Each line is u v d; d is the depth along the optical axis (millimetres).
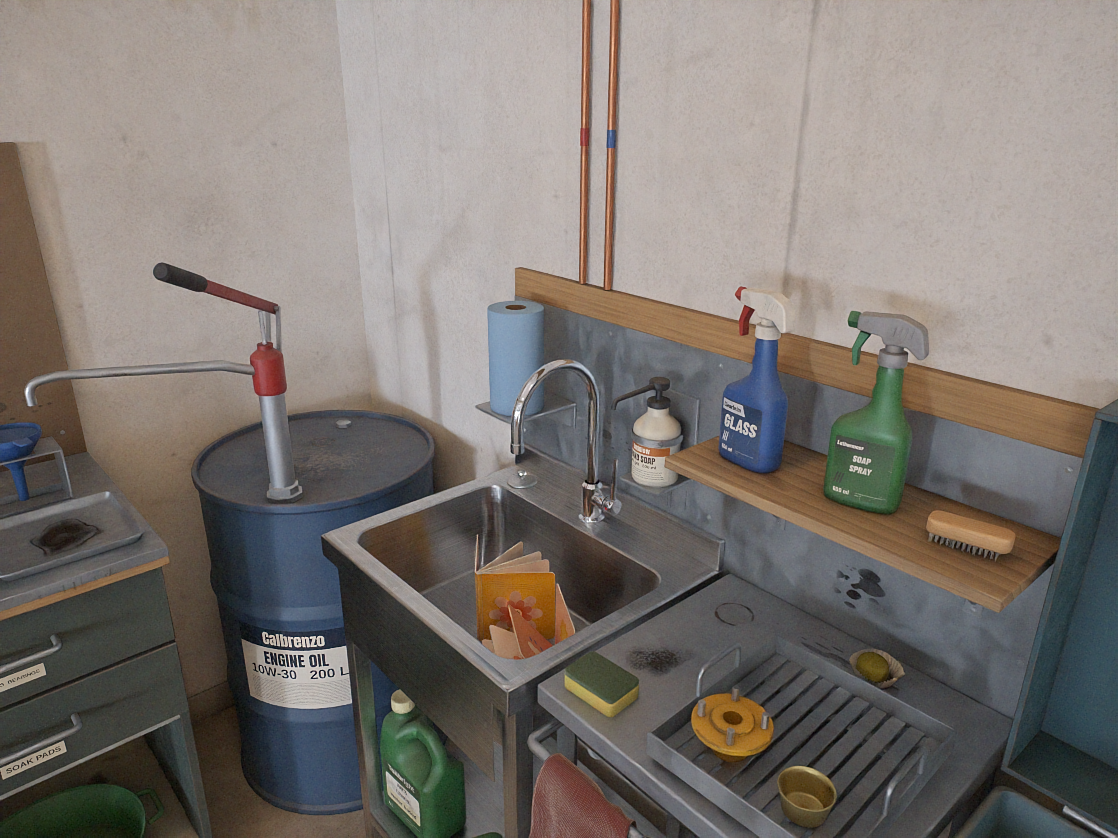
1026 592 1093
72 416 1927
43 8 1702
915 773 1036
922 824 984
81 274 1876
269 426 1739
